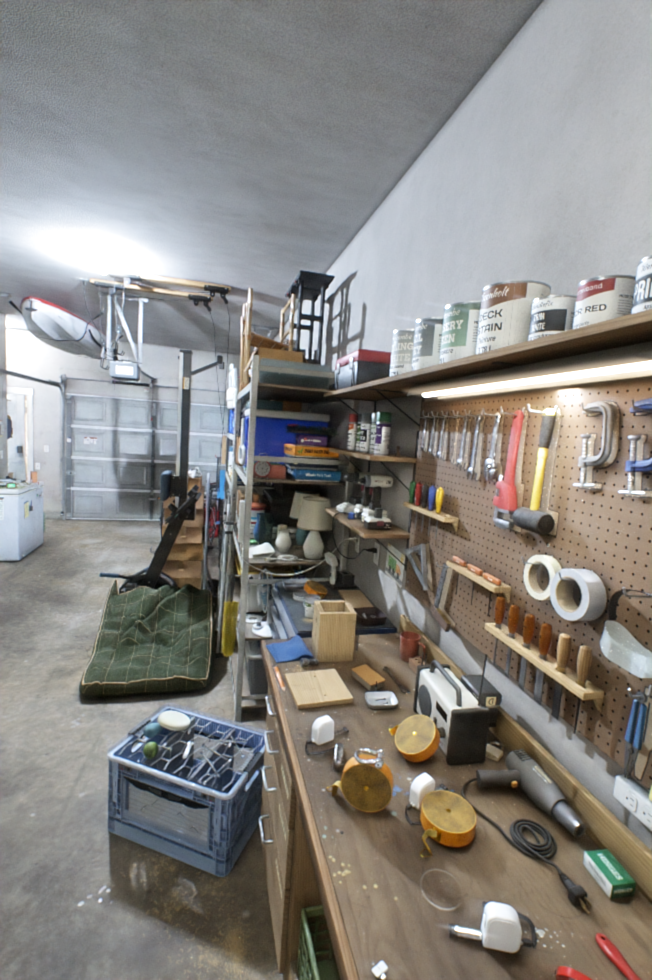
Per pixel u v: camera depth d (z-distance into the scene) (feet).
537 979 2.497
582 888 2.947
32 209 9.885
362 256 9.585
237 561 12.071
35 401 25.145
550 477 3.956
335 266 11.638
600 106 3.775
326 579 9.253
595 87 3.832
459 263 5.830
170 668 10.267
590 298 3.005
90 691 9.591
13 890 5.722
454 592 5.379
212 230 10.316
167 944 5.248
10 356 24.576
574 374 3.249
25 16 5.074
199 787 6.014
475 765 4.123
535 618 4.072
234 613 8.812
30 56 5.640
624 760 3.068
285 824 4.692
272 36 5.111
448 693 4.355
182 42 5.276
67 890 5.767
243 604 8.861
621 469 3.288
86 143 7.358
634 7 3.498
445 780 3.915
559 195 4.186
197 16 4.926
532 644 4.070
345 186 8.100
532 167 4.556
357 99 5.980
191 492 12.078
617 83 3.622
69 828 6.634
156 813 6.810
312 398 10.945
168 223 10.111
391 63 5.367
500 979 2.485
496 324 3.860
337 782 3.654
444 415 5.380
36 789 7.281
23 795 7.150
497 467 4.675
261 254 11.536
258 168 7.727
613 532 3.334
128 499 26.981
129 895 5.759
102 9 4.921
